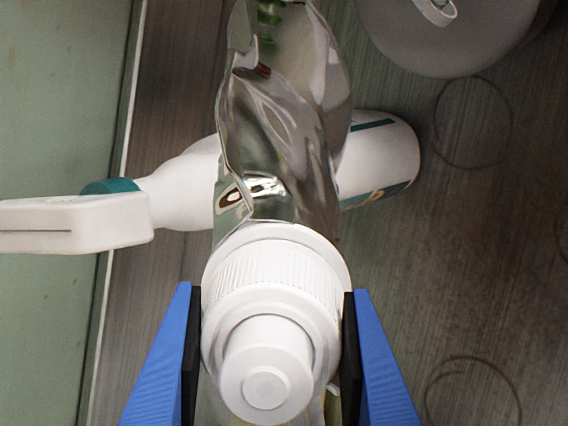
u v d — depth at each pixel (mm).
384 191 641
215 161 581
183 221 575
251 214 257
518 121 614
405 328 689
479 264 646
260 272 237
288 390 217
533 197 615
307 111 351
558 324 614
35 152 697
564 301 610
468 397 663
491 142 629
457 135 644
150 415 197
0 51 649
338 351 232
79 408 815
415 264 678
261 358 217
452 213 654
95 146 734
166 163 588
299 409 220
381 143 631
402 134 648
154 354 216
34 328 750
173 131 763
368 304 231
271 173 271
